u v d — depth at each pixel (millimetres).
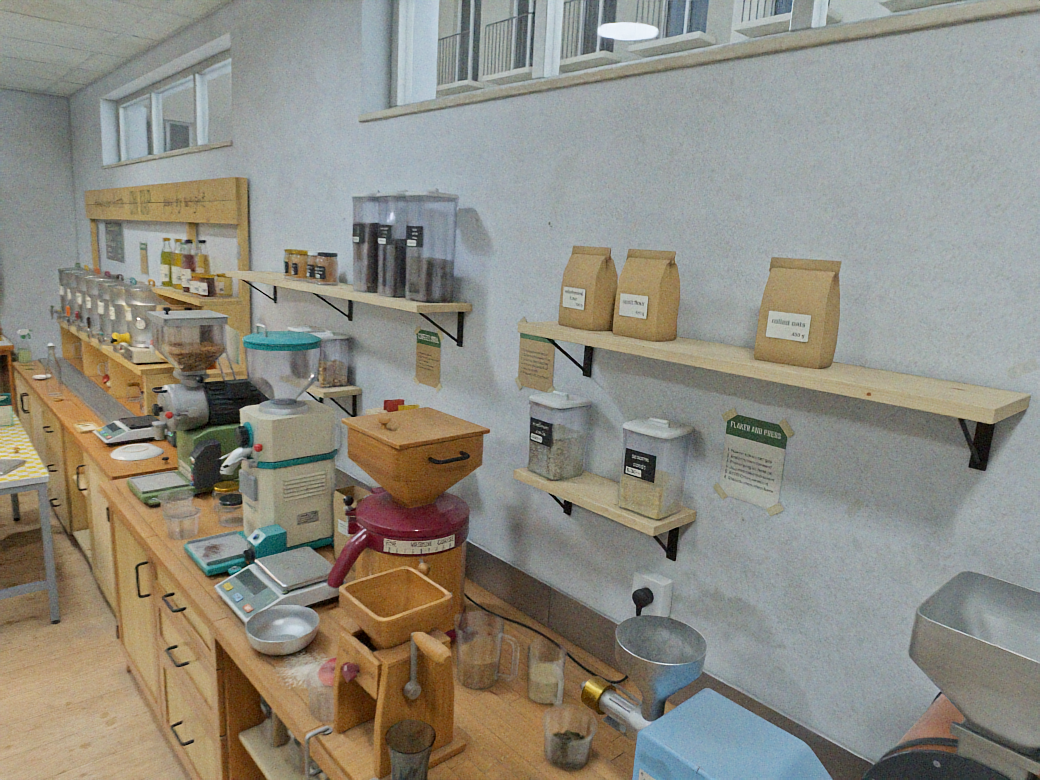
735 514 1428
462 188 1976
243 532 2268
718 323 1413
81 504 3956
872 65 1148
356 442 1697
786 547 1351
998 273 1046
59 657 2985
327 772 1360
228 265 3352
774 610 1383
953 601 916
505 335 1902
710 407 1447
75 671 2899
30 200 5578
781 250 1299
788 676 1373
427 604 1295
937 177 1094
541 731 1470
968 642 754
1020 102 1003
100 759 2428
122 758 2440
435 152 2052
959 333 1094
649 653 1260
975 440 1087
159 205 3838
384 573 1408
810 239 1256
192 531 2337
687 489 1510
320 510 2230
